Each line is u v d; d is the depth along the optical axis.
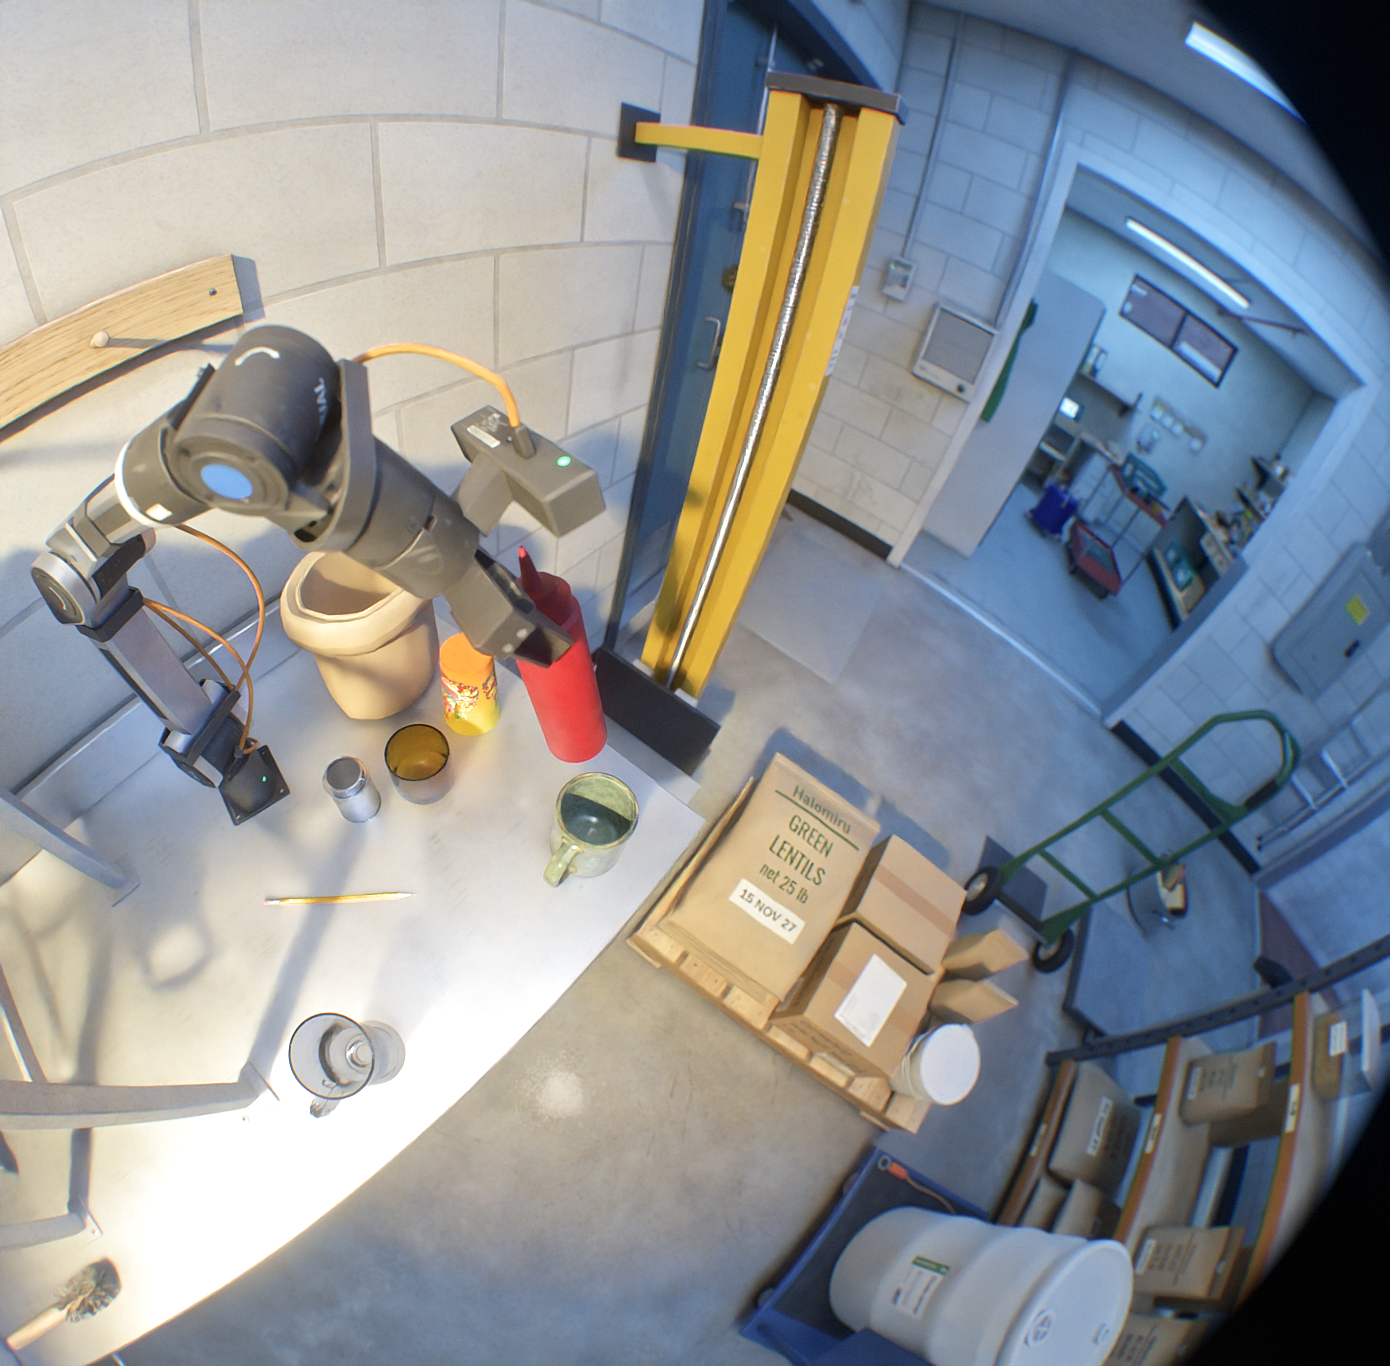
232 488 0.194
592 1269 0.784
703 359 1.497
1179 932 1.123
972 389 1.606
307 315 0.504
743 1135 1.005
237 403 0.170
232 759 0.547
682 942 1.178
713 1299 0.703
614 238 0.761
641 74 0.521
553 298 0.766
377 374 0.632
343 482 0.211
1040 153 0.804
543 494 0.234
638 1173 0.955
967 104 0.864
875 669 2.017
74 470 0.399
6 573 0.385
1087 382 2.933
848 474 2.403
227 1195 0.331
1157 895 1.118
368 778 0.587
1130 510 3.179
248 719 0.526
